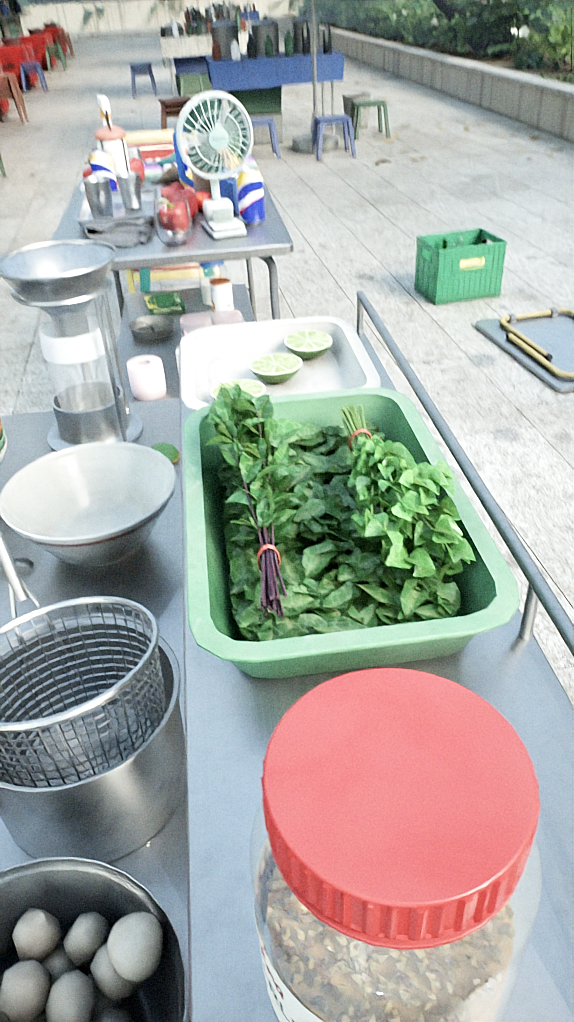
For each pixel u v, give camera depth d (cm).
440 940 18.1
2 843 53.3
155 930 39.6
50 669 57.0
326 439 54.0
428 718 21.0
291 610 38.7
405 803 18.9
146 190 214.9
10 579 54.9
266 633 37.8
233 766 33.9
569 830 30.6
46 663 56.8
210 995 26.2
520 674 37.5
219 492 51.2
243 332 71.3
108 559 76.1
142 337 248.9
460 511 42.5
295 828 18.4
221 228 177.7
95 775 47.3
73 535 81.4
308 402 54.9
